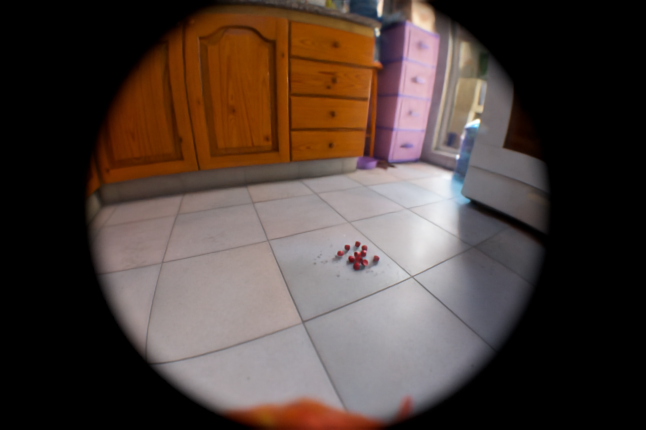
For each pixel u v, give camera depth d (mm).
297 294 476
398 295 478
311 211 865
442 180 1339
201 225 735
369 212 873
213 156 950
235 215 813
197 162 928
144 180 905
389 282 517
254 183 1160
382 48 1455
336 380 310
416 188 1170
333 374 319
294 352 353
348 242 671
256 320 408
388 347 363
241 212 838
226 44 773
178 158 891
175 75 741
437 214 875
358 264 552
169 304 422
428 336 379
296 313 429
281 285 499
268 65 884
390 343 370
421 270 558
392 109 1503
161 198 940
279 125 1018
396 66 1377
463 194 962
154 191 946
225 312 420
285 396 284
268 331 388
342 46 972
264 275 527
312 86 1003
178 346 339
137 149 791
